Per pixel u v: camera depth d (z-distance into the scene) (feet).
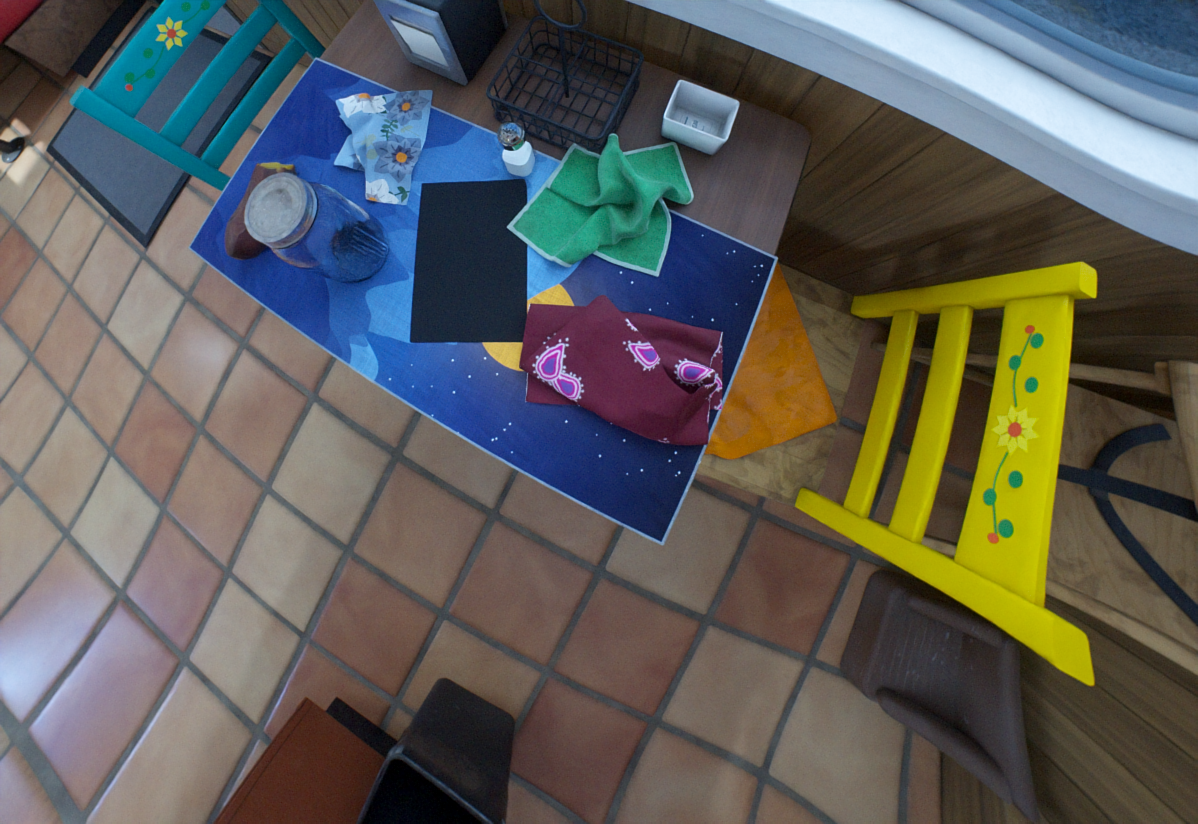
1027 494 1.168
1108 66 1.248
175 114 2.387
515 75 2.095
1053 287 1.363
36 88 5.763
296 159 2.018
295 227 1.269
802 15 1.469
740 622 3.188
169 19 2.138
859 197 2.447
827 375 2.462
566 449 1.562
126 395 4.058
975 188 1.874
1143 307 1.842
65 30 5.095
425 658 3.208
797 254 3.551
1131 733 2.159
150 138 2.273
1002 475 1.280
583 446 1.562
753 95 2.158
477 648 3.228
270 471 3.788
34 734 3.107
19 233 4.858
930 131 1.750
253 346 4.194
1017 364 1.413
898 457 3.524
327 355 4.127
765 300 2.591
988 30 1.364
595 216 1.769
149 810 2.896
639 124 1.973
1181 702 2.080
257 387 4.049
